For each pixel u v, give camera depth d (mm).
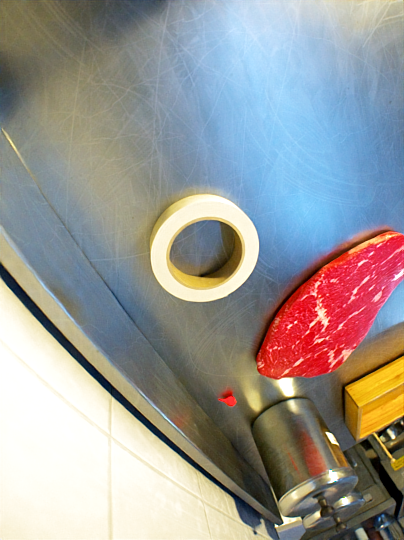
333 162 314
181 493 294
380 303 413
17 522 114
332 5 236
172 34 228
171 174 285
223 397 458
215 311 374
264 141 289
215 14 226
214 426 473
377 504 1320
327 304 385
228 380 441
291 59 255
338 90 277
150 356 350
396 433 1809
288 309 377
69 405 205
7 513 113
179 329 375
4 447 132
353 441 668
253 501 472
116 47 224
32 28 201
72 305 228
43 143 247
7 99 222
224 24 231
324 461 392
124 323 321
